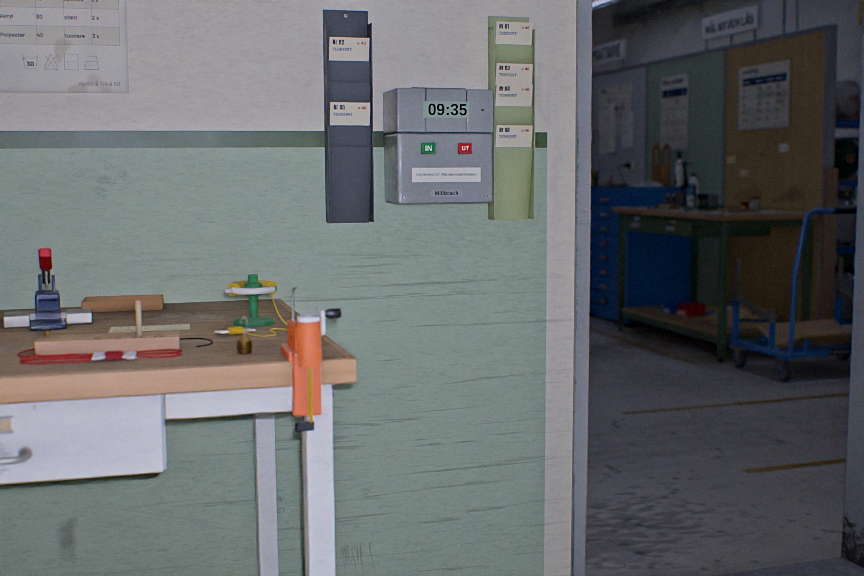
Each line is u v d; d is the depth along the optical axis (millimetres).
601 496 3556
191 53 2083
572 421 2418
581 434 2415
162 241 2106
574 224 2366
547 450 2408
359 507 2289
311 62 2155
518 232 2328
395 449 2299
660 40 13926
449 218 2278
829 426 4494
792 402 4974
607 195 7627
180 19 2070
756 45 6682
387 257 2247
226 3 2093
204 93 2099
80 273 2066
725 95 7056
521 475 2395
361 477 2283
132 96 2059
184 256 2122
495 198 2289
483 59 2262
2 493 2067
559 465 2421
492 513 2384
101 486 2122
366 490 2290
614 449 4162
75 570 2125
